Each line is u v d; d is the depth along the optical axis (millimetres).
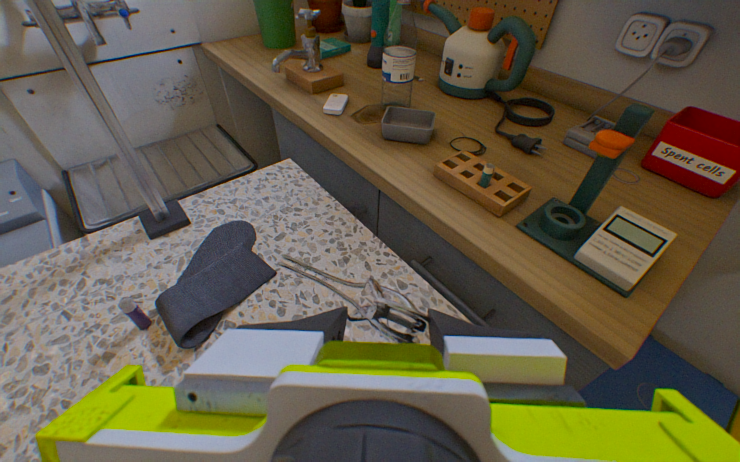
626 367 739
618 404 684
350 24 987
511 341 117
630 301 384
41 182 955
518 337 124
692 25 536
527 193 496
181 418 98
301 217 539
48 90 847
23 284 438
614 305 380
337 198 745
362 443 52
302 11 710
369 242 503
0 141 853
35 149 906
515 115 668
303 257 480
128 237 501
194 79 1043
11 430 321
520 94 779
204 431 93
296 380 81
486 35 684
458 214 482
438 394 77
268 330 126
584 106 717
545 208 453
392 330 158
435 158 583
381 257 483
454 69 722
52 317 406
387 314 160
